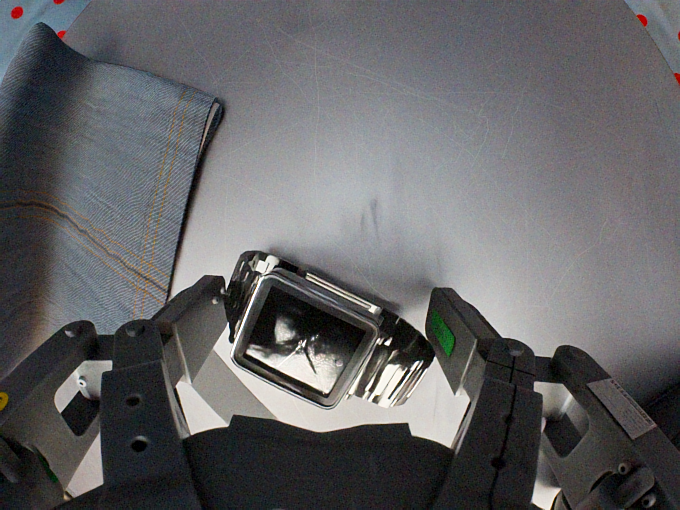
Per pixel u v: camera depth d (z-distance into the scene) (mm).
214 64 112
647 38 86
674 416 81
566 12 94
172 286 125
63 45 79
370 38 106
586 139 103
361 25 106
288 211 117
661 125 95
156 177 114
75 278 127
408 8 103
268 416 129
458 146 109
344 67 109
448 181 111
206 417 133
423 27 104
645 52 89
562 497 103
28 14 69
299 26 107
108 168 116
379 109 110
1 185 71
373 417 126
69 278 128
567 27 95
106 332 128
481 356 65
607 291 111
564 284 112
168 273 120
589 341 114
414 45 105
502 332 117
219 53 111
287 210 117
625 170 103
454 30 103
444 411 123
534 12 97
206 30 109
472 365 68
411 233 115
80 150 116
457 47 104
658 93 92
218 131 115
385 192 114
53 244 124
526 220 111
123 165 115
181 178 112
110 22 111
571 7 93
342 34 107
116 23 111
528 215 110
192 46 111
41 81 75
